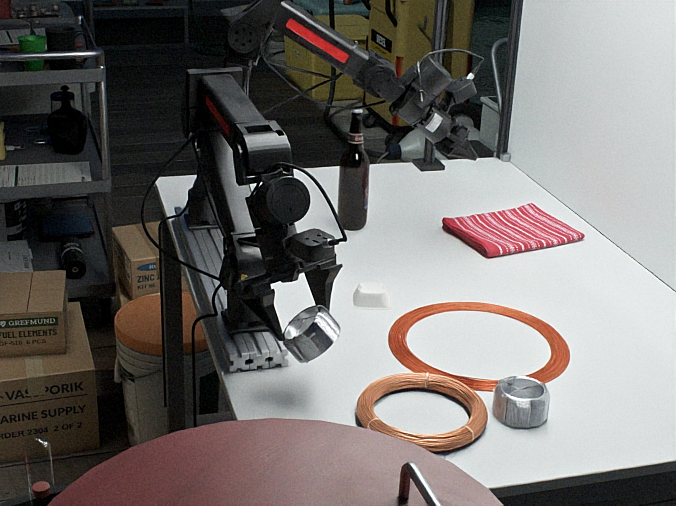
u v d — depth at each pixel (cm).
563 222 208.3
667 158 183.8
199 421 251.8
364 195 201.9
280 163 137.7
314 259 136.6
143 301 279.3
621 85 196.6
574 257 196.6
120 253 298.7
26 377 264.3
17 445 271.0
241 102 152.6
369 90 184.5
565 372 157.1
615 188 201.6
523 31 234.5
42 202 382.0
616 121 199.3
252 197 141.1
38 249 359.8
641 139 191.4
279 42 732.3
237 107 150.9
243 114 149.1
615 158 200.7
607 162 203.7
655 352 163.8
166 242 229.9
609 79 200.6
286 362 155.4
